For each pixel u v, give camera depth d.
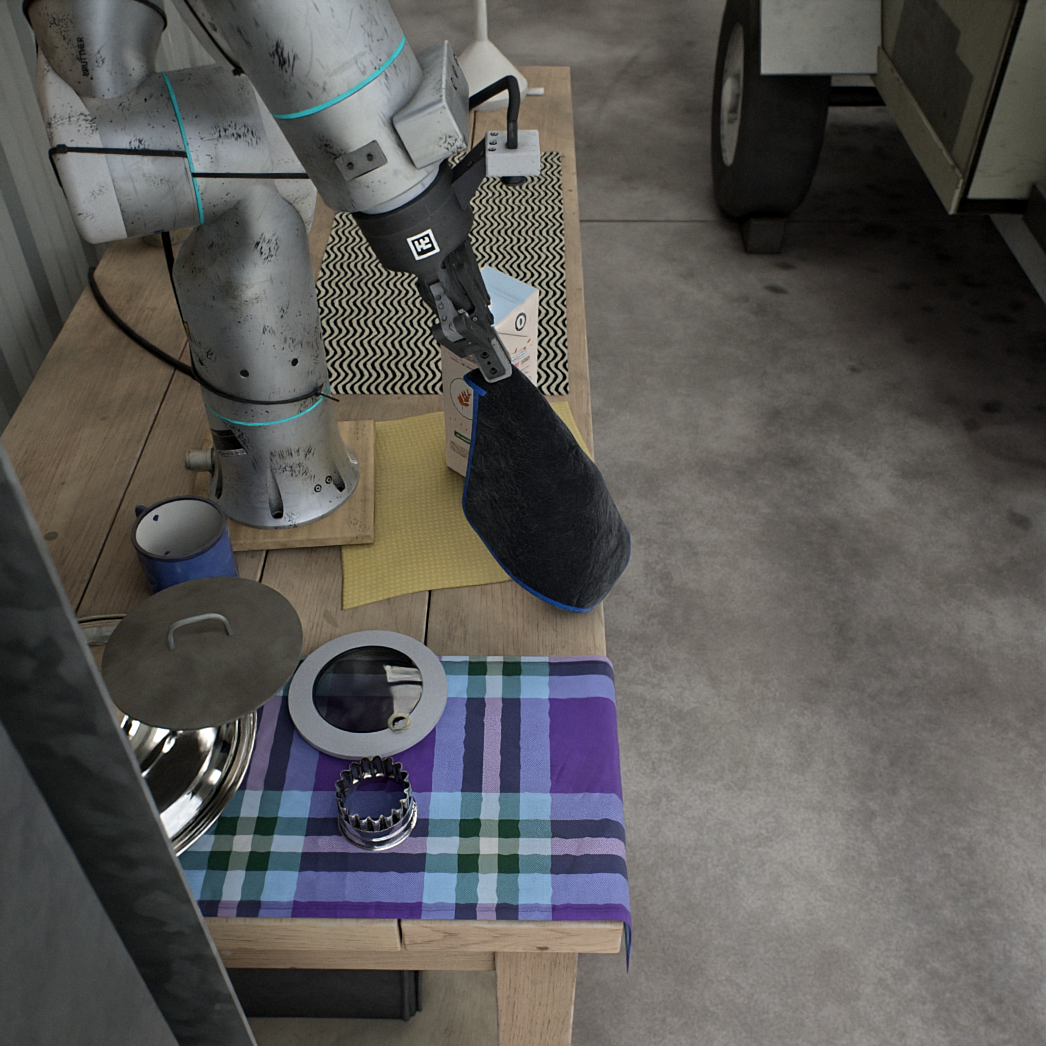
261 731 0.937
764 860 1.795
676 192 3.510
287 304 0.959
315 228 1.581
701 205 3.445
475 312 0.794
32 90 1.553
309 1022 1.423
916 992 1.636
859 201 3.457
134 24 0.838
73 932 0.395
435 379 1.307
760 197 3.111
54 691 0.409
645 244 3.268
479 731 0.936
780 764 1.930
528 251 1.527
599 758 0.912
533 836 0.862
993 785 1.896
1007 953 1.678
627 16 4.693
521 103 1.901
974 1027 1.598
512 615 1.033
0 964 0.340
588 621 1.027
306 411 1.042
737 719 2.001
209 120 0.842
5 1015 0.343
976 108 2.115
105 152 0.821
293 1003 1.382
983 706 2.019
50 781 0.451
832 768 1.923
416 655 0.981
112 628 0.989
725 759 1.938
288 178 0.881
